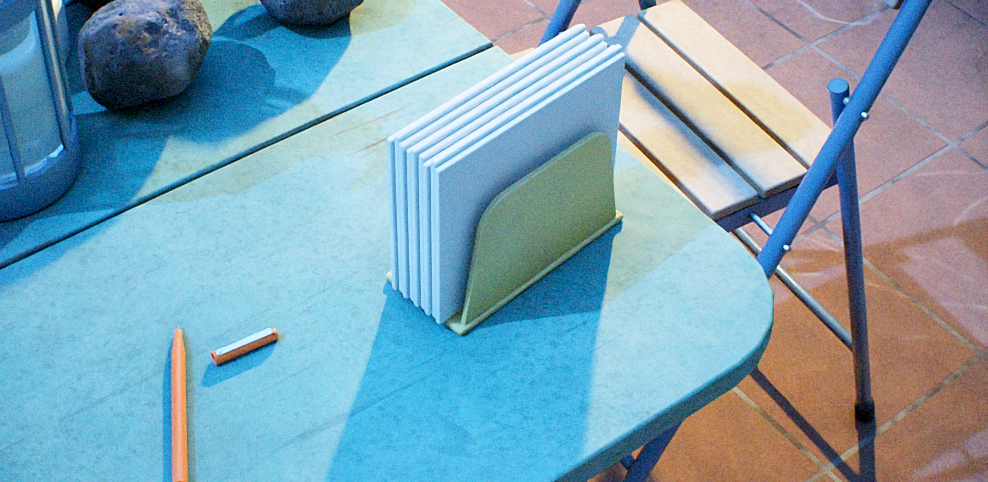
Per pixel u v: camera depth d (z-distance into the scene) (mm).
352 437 774
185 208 900
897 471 1682
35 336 820
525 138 791
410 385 801
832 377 1789
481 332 831
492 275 821
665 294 855
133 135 950
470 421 784
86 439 767
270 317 835
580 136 833
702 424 1733
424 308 834
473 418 785
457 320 830
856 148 2110
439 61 1012
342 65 1007
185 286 852
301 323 833
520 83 799
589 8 2351
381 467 760
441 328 832
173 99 978
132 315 834
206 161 932
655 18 1551
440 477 756
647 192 918
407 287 835
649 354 821
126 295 845
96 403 786
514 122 778
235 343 810
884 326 1853
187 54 931
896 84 2226
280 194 911
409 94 985
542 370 811
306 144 946
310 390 797
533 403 794
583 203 855
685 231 894
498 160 783
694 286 860
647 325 837
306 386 799
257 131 954
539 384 804
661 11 1561
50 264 862
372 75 999
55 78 857
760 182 1362
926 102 2195
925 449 1706
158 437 770
